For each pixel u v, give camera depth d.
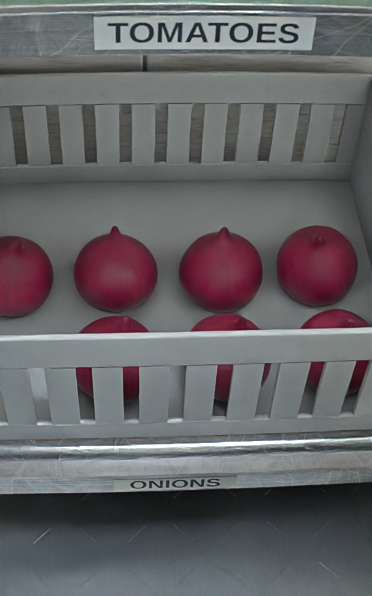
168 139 0.872
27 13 0.388
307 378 0.737
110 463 0.718
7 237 0.783
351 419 0.722
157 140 0.976
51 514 0.857
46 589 0.809
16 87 0.813
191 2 0.389
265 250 0.860
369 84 0.830
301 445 0.647
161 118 0.953
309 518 0.863
